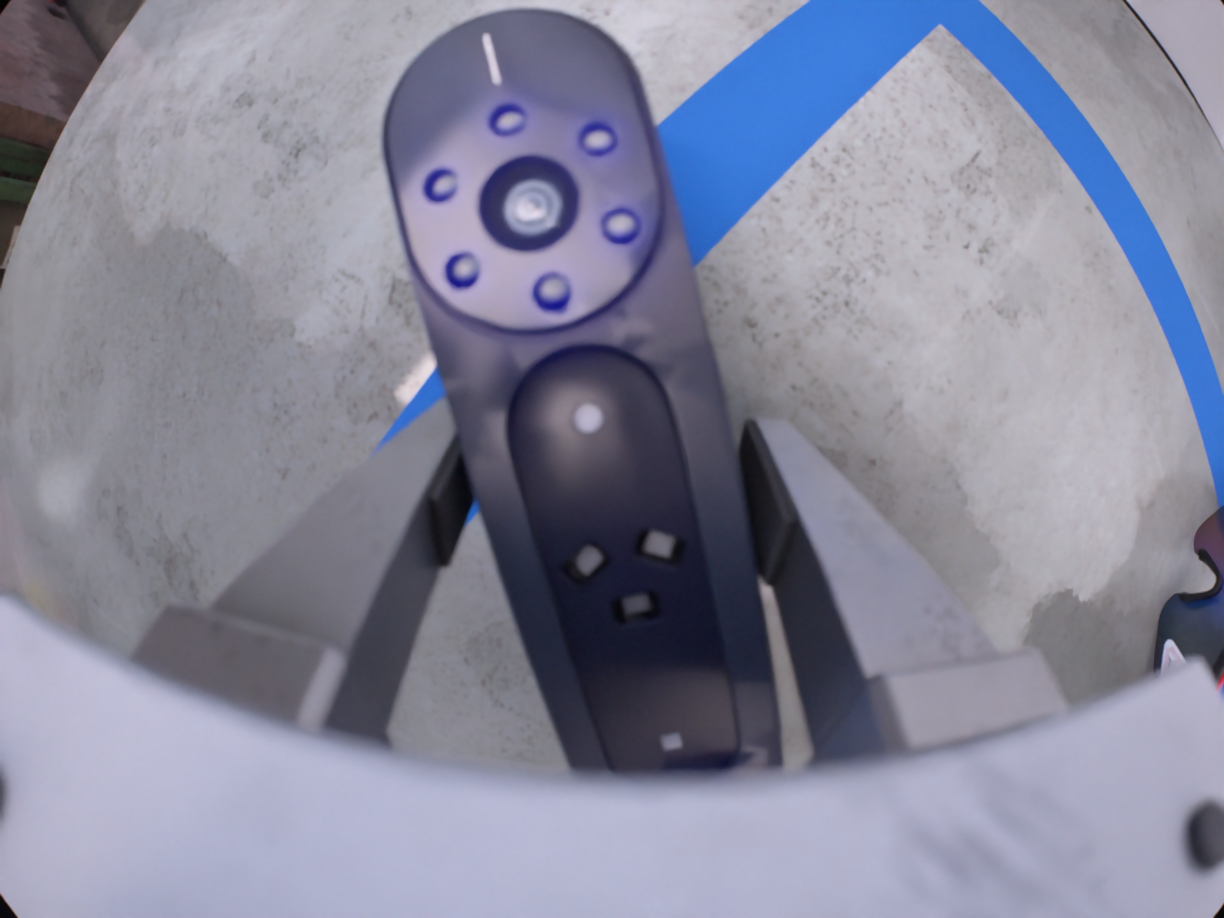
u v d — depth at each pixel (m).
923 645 0.051
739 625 0.081
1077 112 0.112
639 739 0.086
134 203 0.132
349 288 0.136
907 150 0.122
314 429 0.142
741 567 0.079
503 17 0.056
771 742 0.085
